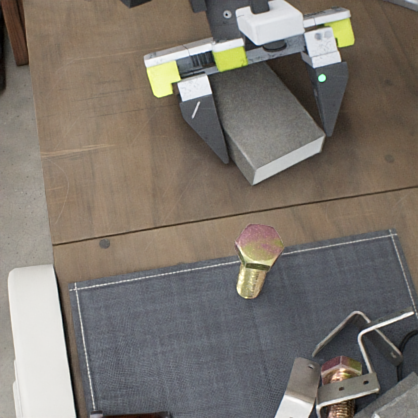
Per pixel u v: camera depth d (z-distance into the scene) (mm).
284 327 521
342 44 534
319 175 573
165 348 519
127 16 650
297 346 515
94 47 636
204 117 546
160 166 582
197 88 537
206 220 561
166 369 513
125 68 624
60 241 559
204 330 524
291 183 571
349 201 562
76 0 662
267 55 543
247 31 466
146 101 609
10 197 1642
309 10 647
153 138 593
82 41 640
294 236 552
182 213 564
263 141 558
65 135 598
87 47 636
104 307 534
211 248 551
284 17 450
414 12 645
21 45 1727
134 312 532
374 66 617
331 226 554
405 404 414
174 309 531
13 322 523
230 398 502
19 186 1652
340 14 517
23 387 502
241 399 502
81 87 618
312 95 605
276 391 503
